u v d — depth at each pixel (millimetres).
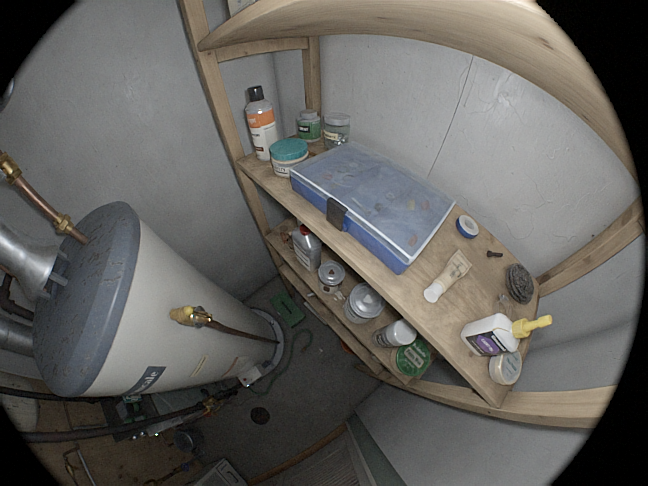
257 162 443
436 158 341
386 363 497
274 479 720
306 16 104
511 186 219
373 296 500
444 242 284
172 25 195
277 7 72
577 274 115
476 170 272
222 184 754
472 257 263
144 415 473
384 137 416
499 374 139
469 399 198
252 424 1045
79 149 252
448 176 339
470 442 222
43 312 146
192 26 150
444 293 237
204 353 446
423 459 290
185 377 386
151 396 561
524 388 206
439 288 216
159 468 476
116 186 424
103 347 161
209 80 265
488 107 173
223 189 776
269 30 163
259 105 321
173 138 477
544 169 141
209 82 269
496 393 138
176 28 210
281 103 625
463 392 227
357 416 984
